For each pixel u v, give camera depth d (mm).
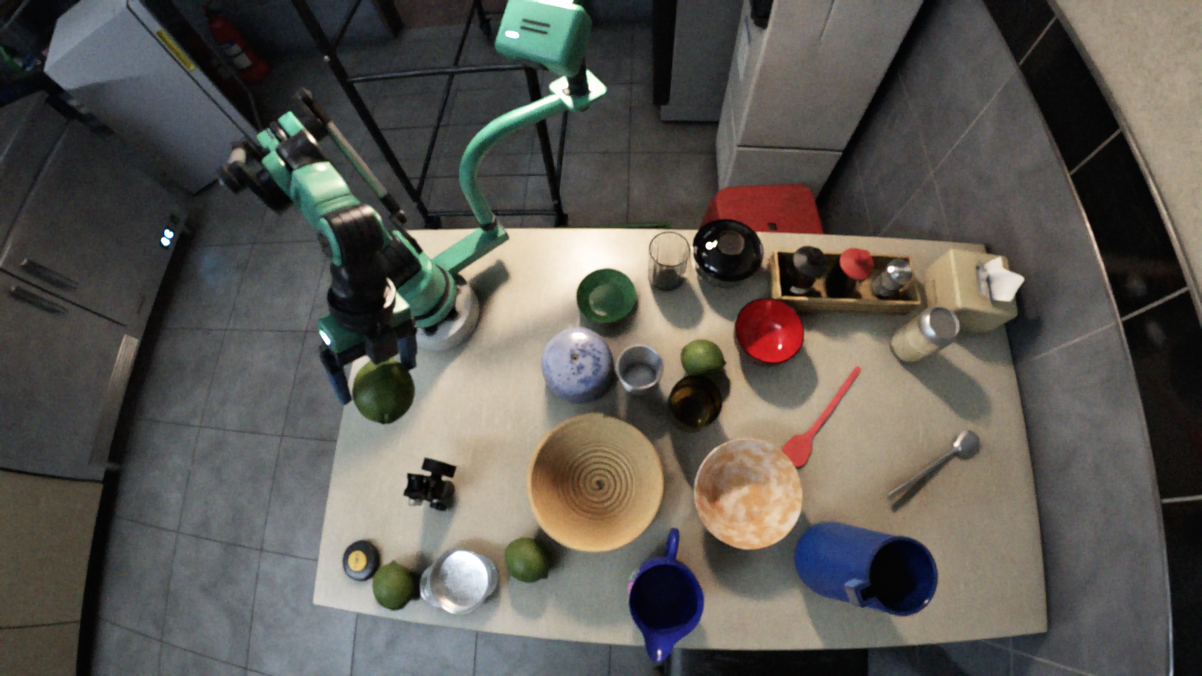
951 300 711
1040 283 681
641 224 1560
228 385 1645
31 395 1168
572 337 728
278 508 1478
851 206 1438
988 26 750
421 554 712
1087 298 584
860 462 709
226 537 1453
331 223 320
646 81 1979
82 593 1307
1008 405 715
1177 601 393
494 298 850
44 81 2197
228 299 1775
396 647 1313
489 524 721
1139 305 494
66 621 1223
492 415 779
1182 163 419
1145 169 469
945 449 702
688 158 1821
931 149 989
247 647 1326
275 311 1735
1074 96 577
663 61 1583
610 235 876
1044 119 644
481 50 2134
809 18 979
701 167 1802
